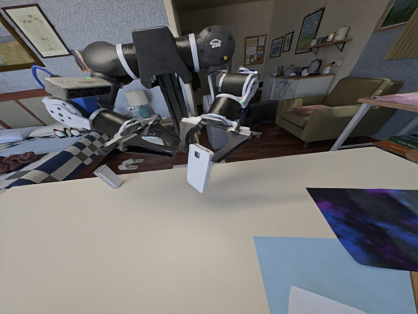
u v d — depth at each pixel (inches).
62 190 20.44
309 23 86.80
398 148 48.72
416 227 11.31
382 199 13.74
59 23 51.21
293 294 8.57
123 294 9.73
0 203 19.43
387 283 8.80
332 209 13.42
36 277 11.19
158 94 71.80
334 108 53.04
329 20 74.90
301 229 12.17
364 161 18.81
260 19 122.29
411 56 48.05
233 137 9.69
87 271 11.17
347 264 9.81
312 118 56.28
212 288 9.50
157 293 9.58
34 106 70.90
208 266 10.59
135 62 14.85
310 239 11.41
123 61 14.64
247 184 17.49
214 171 20.44
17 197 20.17
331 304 8.13
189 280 10.00
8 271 11.80
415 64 48.92
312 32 85.94
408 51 48.28
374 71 60.36
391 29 53.04
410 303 8.02
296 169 18.90
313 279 9.33
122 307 9.17
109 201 17.52
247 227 12.83
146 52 14.10
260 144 76.21
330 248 10.73
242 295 9.05
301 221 12.77
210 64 15.32
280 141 76.68
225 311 8.54
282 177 17.88
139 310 8.97
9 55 56.50
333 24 73.29
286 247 11.10
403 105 34.11
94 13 49.94
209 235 12.58
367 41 60.69
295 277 9.51
